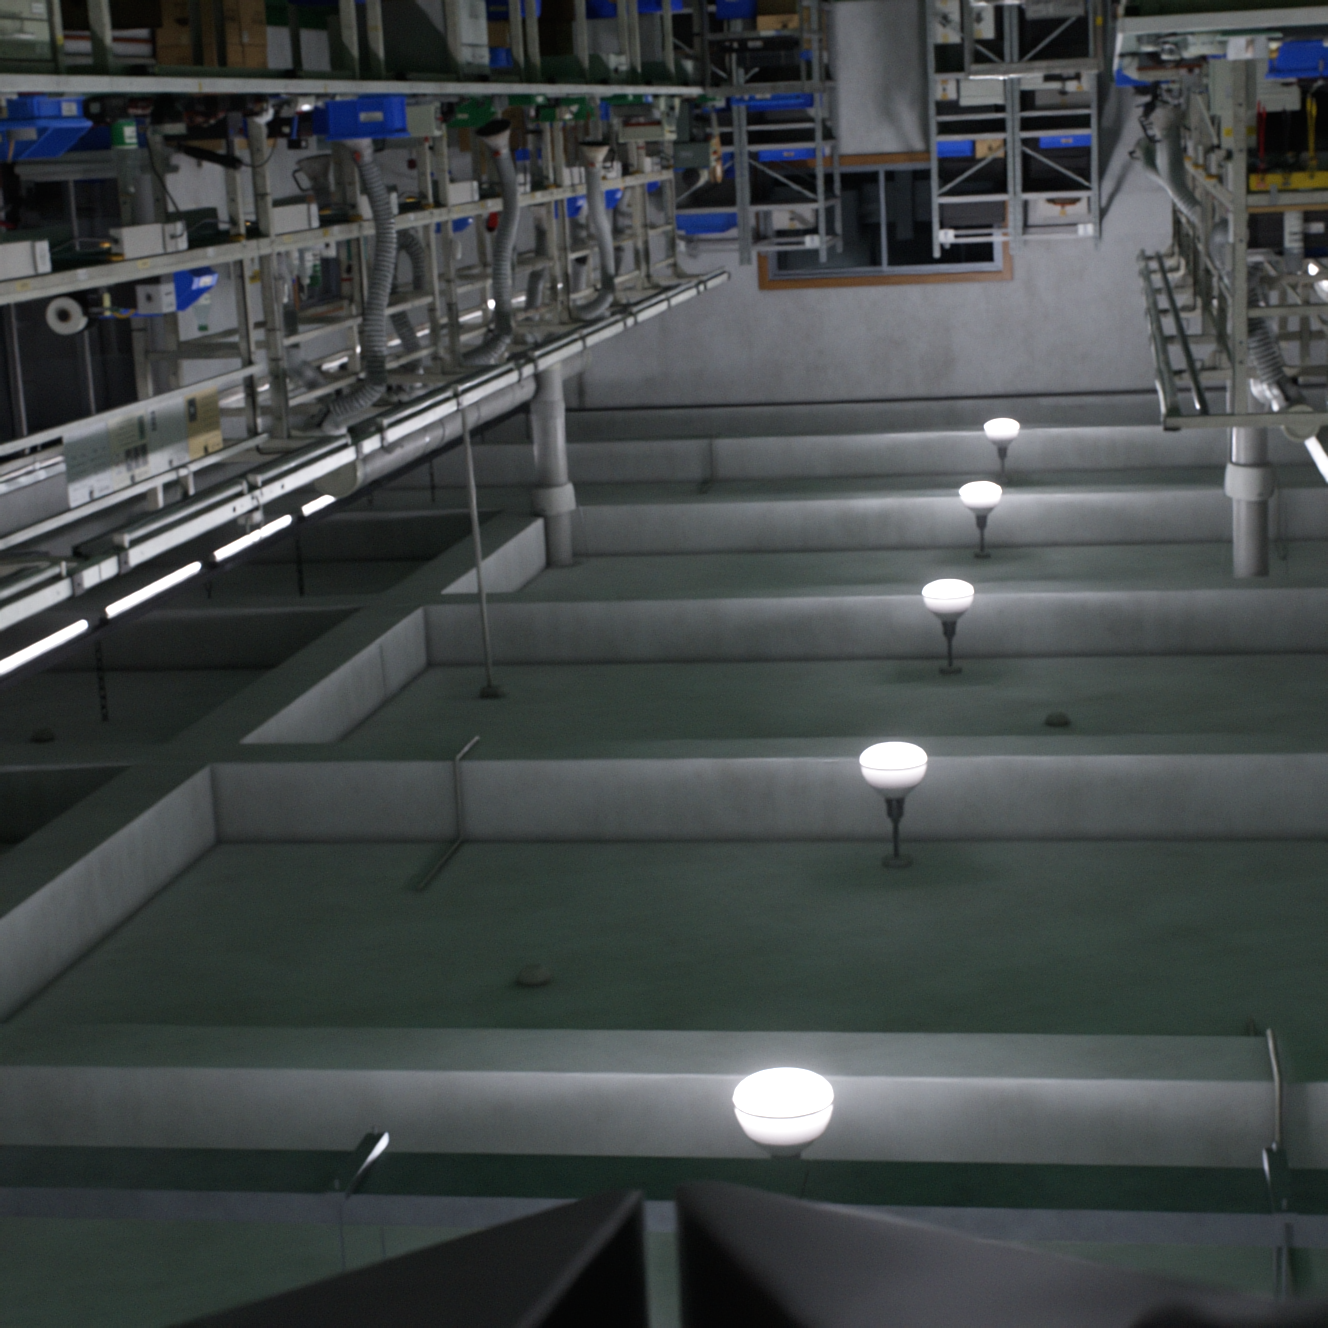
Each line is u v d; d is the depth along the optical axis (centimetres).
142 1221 611.5
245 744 958.8
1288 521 1443.5
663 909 831.8
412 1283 7.9
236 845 933.2
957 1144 598.0
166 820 889.4
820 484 1757.7
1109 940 778.6
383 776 923.0
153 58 1600.5
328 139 909.6
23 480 788.0
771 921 813.7
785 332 1979.3
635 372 2005.1
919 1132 598.9
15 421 1441.8
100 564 630.1
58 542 1454.2
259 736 986.8
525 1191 468.0
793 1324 7.0
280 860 910.9
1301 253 798.3
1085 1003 725.6
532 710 1124.0
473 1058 623.2
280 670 1090.7
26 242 670.4
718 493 1740.3
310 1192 472.5
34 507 1422.7
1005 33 1787.9
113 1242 600.6
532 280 1362.9
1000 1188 458.7
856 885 846.8
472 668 1217.7
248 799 933.5
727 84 1617.9
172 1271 583.5
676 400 2004.4
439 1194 468.6
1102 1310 6.8
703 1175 471.0
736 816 904.4
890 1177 465.9
